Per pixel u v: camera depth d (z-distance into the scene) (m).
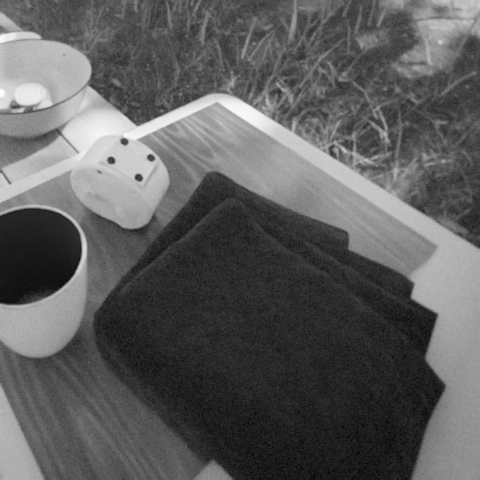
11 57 0.873
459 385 0.326
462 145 1.171
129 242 0.423
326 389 0.293
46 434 0.301
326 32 1.455
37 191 0.475
